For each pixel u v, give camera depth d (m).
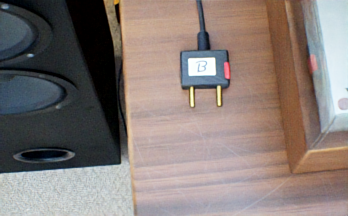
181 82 0.537
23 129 1.000
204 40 0.546
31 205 1.249
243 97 0.545
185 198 0.526
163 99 0.545
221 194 0.526
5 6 0.614
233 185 0.528
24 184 1.258
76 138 1.068
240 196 0.526
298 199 0.525
